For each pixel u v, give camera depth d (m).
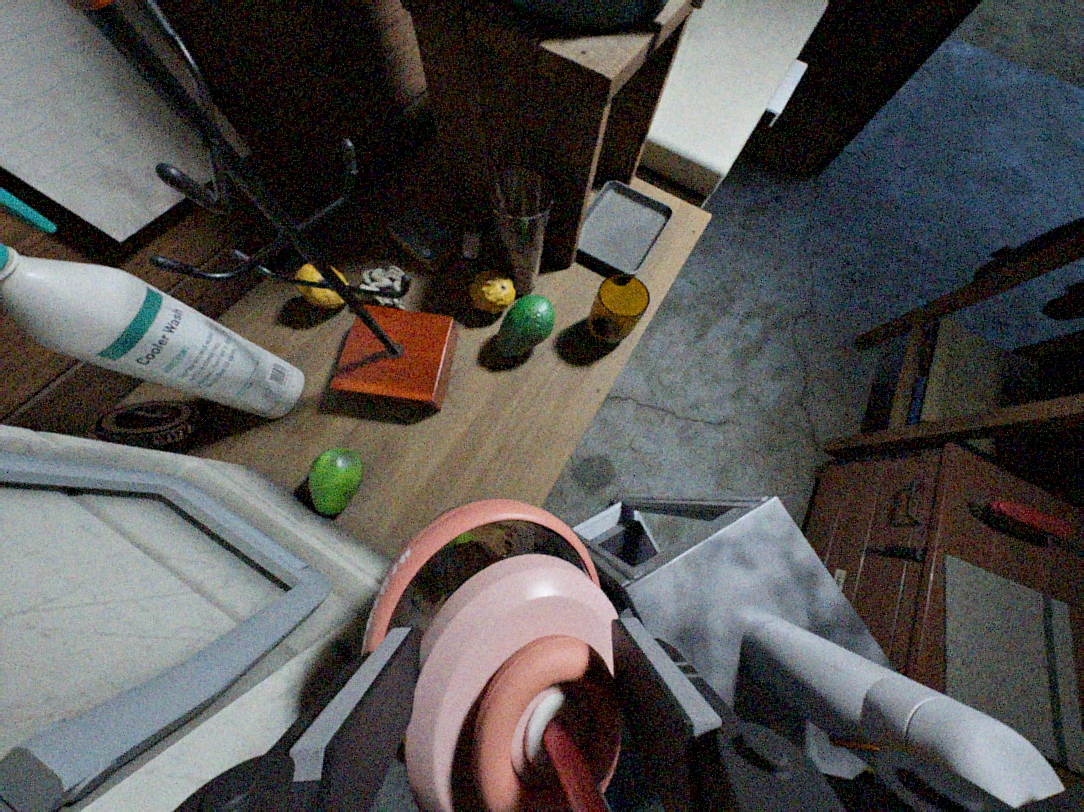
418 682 0.073
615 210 0.538
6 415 0.319
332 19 0.373
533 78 0.301
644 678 0.059
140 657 0.132
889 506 0.936
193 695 0.118
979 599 0.738
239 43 0.321
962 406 1.066
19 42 0.217
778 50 0.648
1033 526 0.746
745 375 1.387
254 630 0.159
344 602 0.252
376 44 0.426
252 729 0.116
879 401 1.397
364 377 0.370
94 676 0.118
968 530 0.799
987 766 0.192
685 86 0.586
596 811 0.052
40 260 0.195
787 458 1.281
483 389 0.424
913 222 1.776
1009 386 1.105
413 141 0.552
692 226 0.546
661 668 0.057
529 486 0.390
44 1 0.217
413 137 0.548
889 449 1.097
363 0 0.389
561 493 1.171
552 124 0.327
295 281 0.265
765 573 0.415
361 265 0.470
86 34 0.236
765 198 1.746
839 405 1.376
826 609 0.407
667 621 0.389
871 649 0.397
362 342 0.384
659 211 0.538
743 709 0.367
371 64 0.433
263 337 0.424
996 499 0.831
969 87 2.264
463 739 0.070
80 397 0.359
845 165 1.887
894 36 1.272
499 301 0.416
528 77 0.302
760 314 1.496
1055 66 2.456
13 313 0.192
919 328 1.234
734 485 1.230
